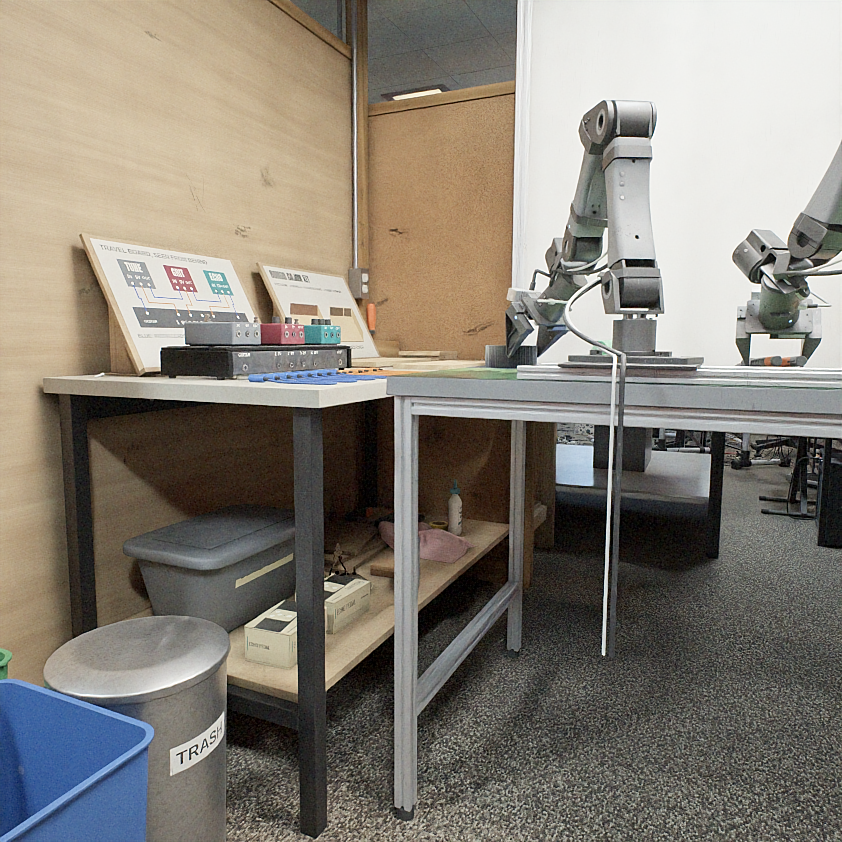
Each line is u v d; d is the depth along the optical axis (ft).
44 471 4.379
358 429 8.014
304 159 6.785
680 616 6.829
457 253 7.559
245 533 4.772
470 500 7.800
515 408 3.400
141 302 4.590
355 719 4.961
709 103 5.022
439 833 3.821
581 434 19.763
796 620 6.742
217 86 5.620
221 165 5.713
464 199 7.459
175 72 5.201
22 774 3.060
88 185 4.562
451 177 7.498
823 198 3.241
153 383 3.864
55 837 2.280
